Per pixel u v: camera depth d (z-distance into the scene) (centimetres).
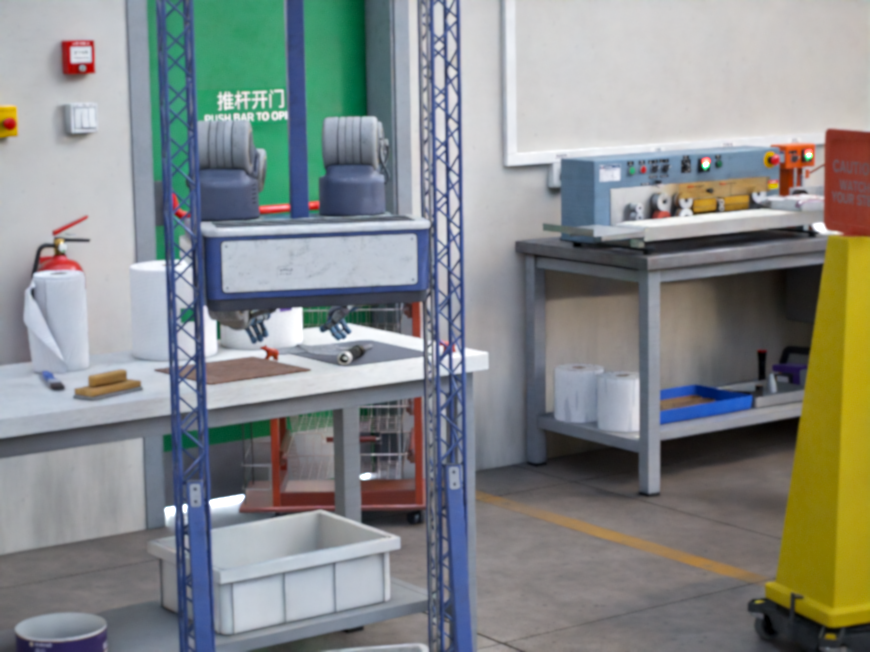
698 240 709.9
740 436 772.0
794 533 513.0
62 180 617.1
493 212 713.0
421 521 648.9
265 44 670.3
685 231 675.6
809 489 507.3
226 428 678.3
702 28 759.7
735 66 771.5
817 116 799.8
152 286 477.3
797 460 512.5
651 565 595.5
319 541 524.5
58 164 615.7
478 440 720.7
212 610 404.2
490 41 703.8
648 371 671.6
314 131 685.0
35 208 613.0
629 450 750.7
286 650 521.6
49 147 613.4
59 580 589.9
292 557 480.7
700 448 752.1
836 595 496.8
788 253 699.2
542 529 638.7
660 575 584.8
